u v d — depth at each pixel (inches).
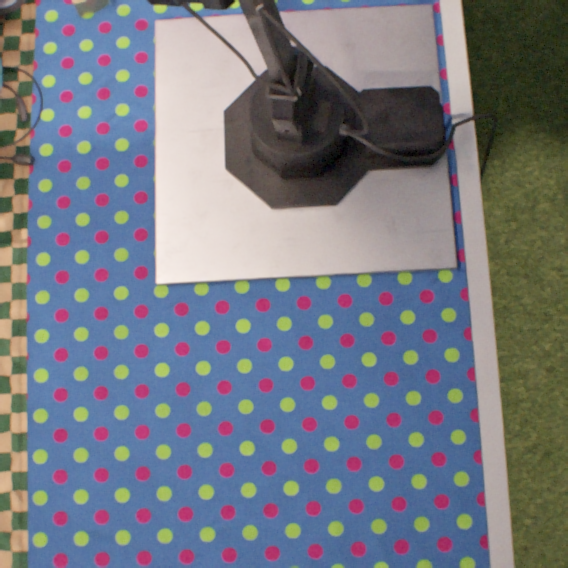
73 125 64.05
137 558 57.07
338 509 57.33
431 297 60.25
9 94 64.78
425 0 65.31
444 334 59.65
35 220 62.52
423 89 60.94
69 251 61.91
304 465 58.04
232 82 63.92
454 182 62.03
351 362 59.46
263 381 59.38
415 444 58.09
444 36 64.72
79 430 59.07
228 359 59.80
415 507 57.18
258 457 58.27
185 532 57.34
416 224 61.04
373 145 59.30
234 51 55.43
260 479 57.94
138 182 62.87
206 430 58.78
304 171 60.93
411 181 61.75
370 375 59.22
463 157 62.55
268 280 60.92
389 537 56.81
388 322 59.97
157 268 60.99
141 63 64.96
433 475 57.59
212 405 59.14
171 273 60.88
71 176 63.16
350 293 60.52
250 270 60.72
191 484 58.02
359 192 61.70
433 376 59.05
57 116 64.26
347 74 63.74
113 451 58.68
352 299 60.42
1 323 60.89
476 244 61.09
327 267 60.58
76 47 65.47
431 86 60.97
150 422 59.03
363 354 59.55
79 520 57.74
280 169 60.66
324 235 61.09
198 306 60.69
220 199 61.95
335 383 59.18
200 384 59.49
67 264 61.70
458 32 64.76
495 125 64.00
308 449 58.27
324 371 59.39
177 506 57.73
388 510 57.20
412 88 60.99
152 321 60.57
